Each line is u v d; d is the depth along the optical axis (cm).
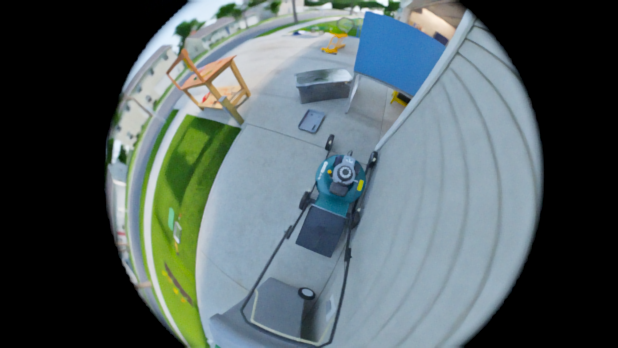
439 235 25.0
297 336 34.4
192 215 116.2
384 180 93.8
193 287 75.3
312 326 60.2
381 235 63.3
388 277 37.5
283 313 55.7
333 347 22.4
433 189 36.6
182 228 109.1
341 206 112.4
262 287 79.0
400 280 30.0
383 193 85.3
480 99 12.4
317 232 102.1
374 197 101.9
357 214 110.8
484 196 12.9
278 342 23.8
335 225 103.1
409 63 59.7
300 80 135.4
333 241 100.2
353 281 62.9
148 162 139.9
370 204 103.7
